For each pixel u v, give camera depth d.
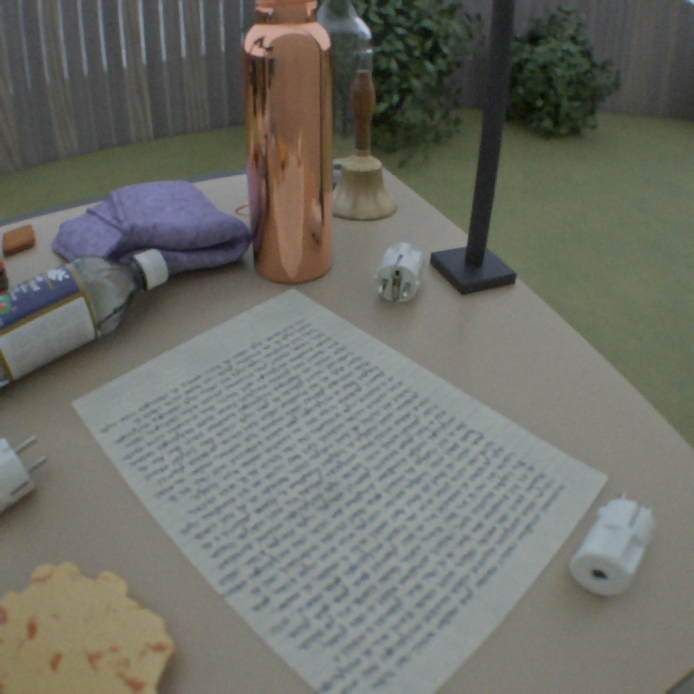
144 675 0.191
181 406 0.351
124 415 0.342
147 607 0.235
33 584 0.219
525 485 0.300
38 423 0.332
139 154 3.431
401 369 0.384
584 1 4.089
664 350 1.778
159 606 0.236
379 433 0.335
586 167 3.373
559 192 2.944
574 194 2.938
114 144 3.603
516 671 0.209
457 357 0.395
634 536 0.229
